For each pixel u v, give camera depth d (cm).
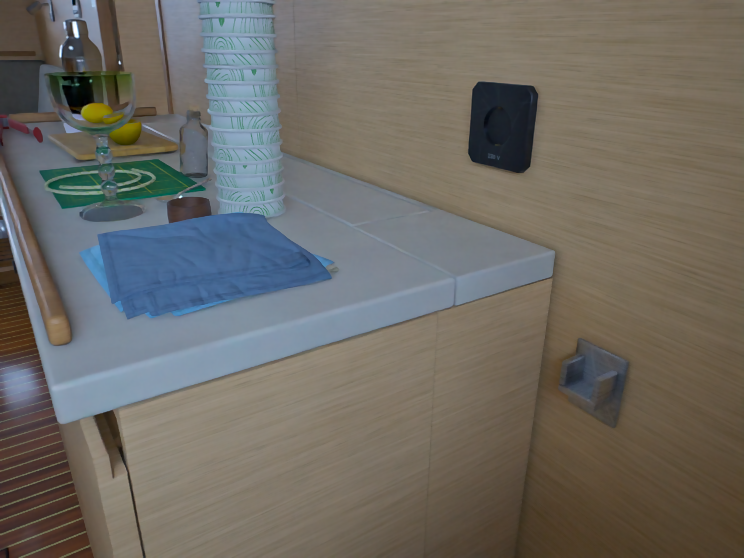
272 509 47.4
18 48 374.3
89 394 35.7
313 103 93.1
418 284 49.2
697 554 51.9
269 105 62.6
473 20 61.0
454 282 50.8
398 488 55.7
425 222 65.8
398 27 71.4
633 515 56.9
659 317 50.2
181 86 148.5
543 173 57.4
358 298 46.4
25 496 151.0
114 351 38.3
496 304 54.9
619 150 50.1
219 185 65.3
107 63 218.5
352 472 51.3
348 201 74.0
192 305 43.8
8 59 358.3
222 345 39.8
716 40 41.9
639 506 56.1
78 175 84.8
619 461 57.0
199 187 78.8
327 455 48.9
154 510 41.1
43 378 202.8
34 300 45.5
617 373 54.2
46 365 36.7
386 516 56.1
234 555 46.7
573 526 64.1
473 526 65.5
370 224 64.9
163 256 51.2
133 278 46.8
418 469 56.5
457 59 64.1
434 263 53.8
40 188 78.5
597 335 56.0
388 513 56.1
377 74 77.1
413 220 66.4
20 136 118.2
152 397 38.3
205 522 44.0
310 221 65.7
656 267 49.5
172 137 119.1
